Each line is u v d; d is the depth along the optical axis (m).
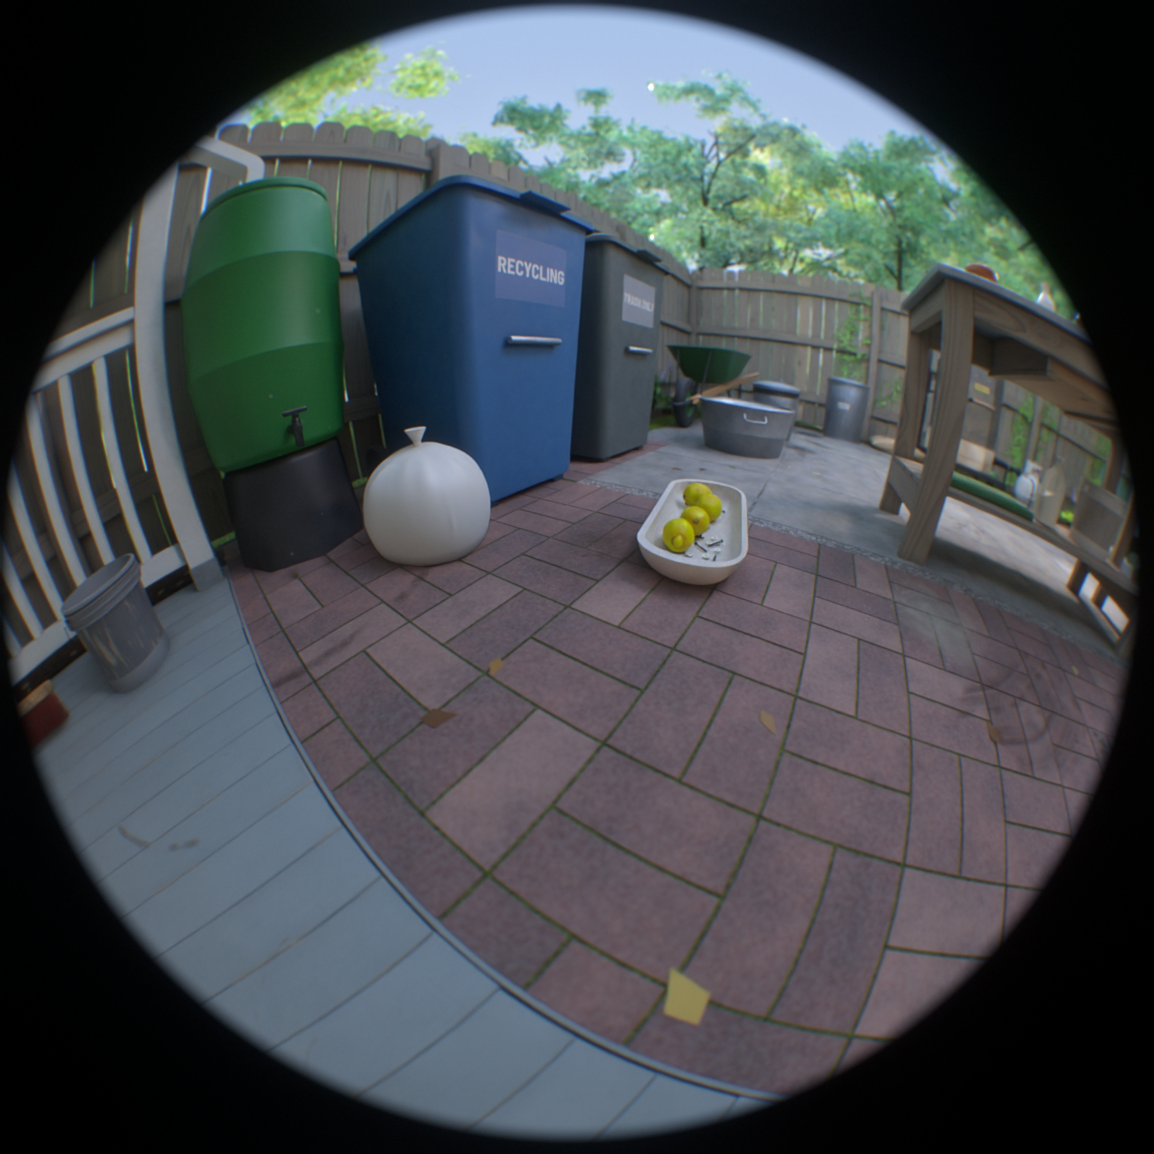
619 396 1.440
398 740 0.421
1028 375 0.379
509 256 0.747
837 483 1.435
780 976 0.158
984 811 0.207
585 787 0.372
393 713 0.457
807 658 0.522
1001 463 1.441
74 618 0.257
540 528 0.973
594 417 1.432
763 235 5.324
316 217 0.496
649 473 1.418
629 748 0.415
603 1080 0.094
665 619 0.633
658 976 0.186
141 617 0.426
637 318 1.328
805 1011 0.115
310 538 0.844
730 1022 0.129
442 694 0.492
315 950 0.171
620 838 0.316
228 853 0.227
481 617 0.650
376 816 0.323
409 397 0.997
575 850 0.306
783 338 3.145
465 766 0.394
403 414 1.057
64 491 0.367
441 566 0.811
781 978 0.156
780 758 0.379
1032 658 0.385
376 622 0.633
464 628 0.623
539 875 0.282
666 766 0.389
